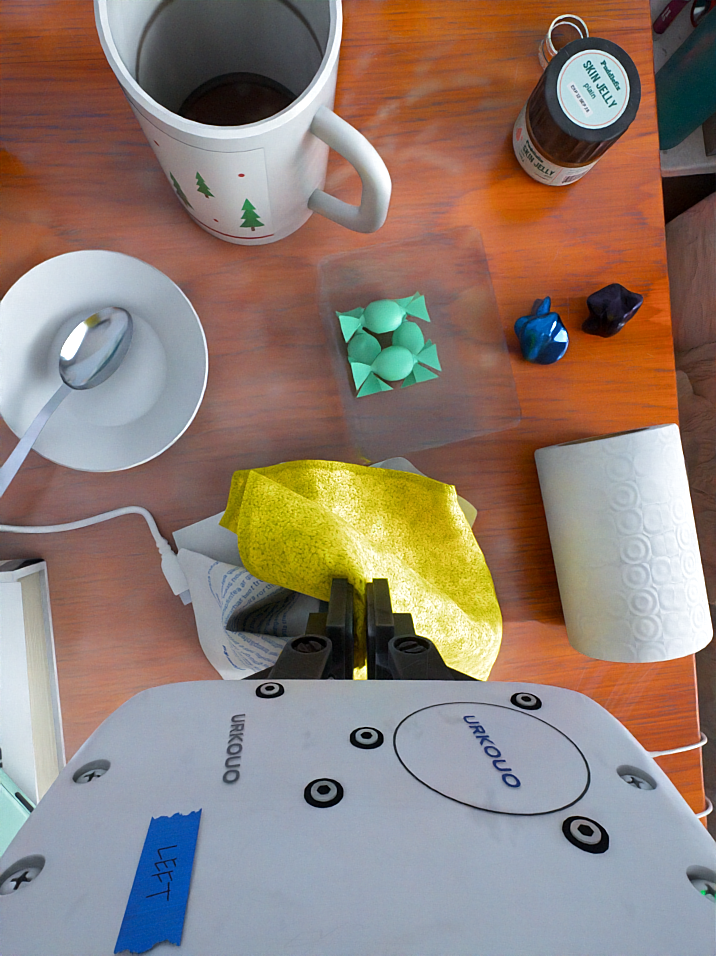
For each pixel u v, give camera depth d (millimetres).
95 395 273
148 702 103
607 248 292
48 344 270
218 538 278
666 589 238
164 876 62
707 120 608
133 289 266
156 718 97
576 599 260
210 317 279
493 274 288
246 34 236
